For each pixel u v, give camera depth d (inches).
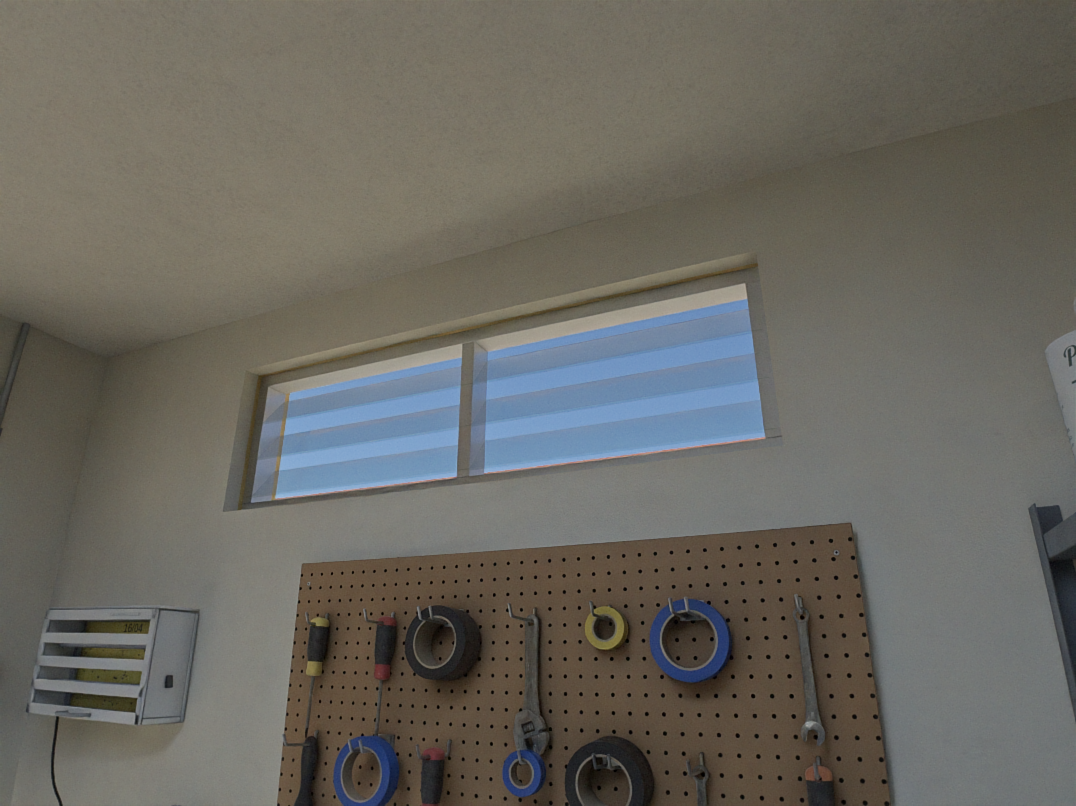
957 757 31.77
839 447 38.99
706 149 44.61
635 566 40.90
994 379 36.57
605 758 37.71
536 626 41.64
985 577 33.77
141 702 50.18
